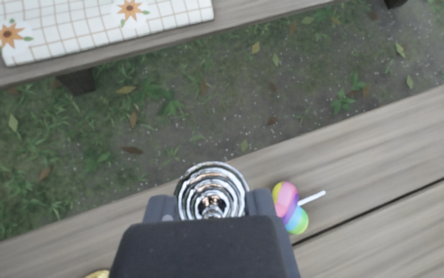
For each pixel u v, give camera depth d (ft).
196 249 0.223
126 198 1.508
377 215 1.690
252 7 2.941
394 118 1.831
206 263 0.212
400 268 1.649
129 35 2.633
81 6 2.615
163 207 0.445
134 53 2.712
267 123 4.224
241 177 0.596
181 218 0.569
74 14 2.562
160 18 2.675
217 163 0.592
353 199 1.687
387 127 1.812
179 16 2.716
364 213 1.727
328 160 1.711
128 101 4.002
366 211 1.753
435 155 1.824
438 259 1.693
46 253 1.401
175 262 0.213
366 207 1.690
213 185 0.557
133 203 1.505
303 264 1.573
